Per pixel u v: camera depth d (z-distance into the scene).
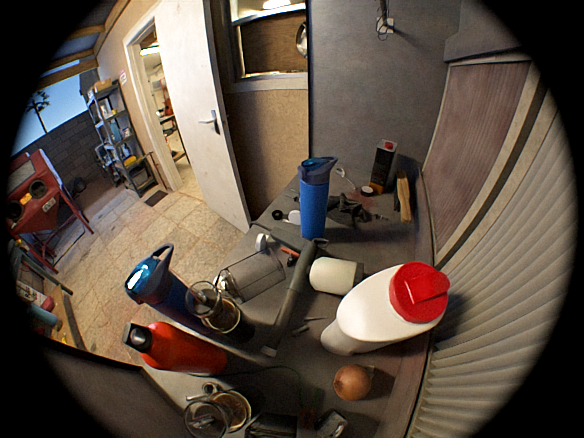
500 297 0.127
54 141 1.862
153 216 1.888
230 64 0.857
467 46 0.197
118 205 2.139
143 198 2.202
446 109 0.424
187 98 0.969
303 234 0.525
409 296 0.169
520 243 0.119
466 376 0.111
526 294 0.087
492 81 0.162
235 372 0.291
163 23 0.626
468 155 0.284
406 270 0.193
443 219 0.380
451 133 0.388
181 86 0.930
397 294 0.173
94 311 0.952
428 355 0.217
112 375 0.163
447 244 0.320
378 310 0.188
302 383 0.275
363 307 0.201
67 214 2.141
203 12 0.470
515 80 0.103
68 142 2.227
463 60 0.251
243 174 1.429
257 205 1.611
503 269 0.138
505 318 0.104
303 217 0.478
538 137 0.084
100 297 1.068
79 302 0.970
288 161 1.156
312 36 0.520
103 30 0.747
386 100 0.583
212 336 0.349
